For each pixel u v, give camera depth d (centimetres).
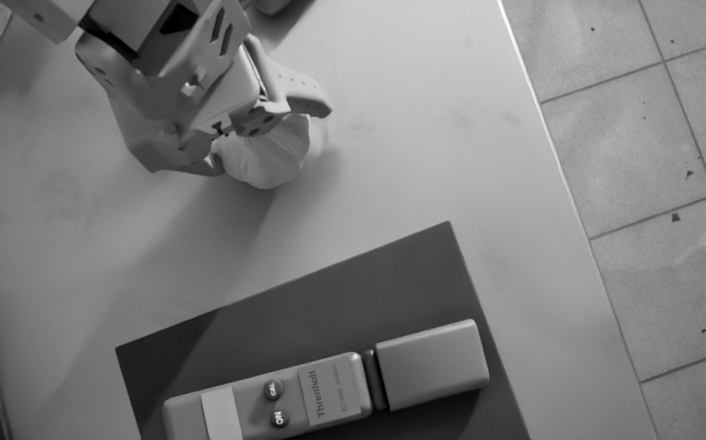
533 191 57.4
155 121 47.3
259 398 53.0
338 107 58.9
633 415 54.5
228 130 47.0
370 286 56.2
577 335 55.6
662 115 151.3
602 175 149.8
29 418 55.9
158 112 44.2
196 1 42.6
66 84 59.9
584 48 154.0
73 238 58.0
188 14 44.0
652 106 151.7
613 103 152.0
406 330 55.6
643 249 147.2
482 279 56.4
